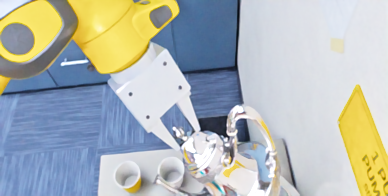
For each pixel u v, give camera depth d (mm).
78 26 386
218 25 1947
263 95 1435
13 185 2054
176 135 532
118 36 405
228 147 560
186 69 2245
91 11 387
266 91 1363
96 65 433
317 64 754
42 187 2033
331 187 735
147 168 1074
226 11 1867
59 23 362
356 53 565
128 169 1031
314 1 739
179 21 1903
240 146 651
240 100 2238
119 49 411
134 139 2152
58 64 2093
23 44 352
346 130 622
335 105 673
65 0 367
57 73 2160
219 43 2067
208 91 2298
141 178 1059
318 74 753
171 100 484
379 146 509
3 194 2029
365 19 526
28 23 348
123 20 404
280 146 1078
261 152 600
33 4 345
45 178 2062
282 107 1116
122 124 2216
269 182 546
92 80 2240
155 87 467
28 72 372
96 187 2007
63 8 363
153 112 476
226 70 2378
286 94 1050
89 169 2070
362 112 554
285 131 1104
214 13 1873
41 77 2181
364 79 546
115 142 2152
